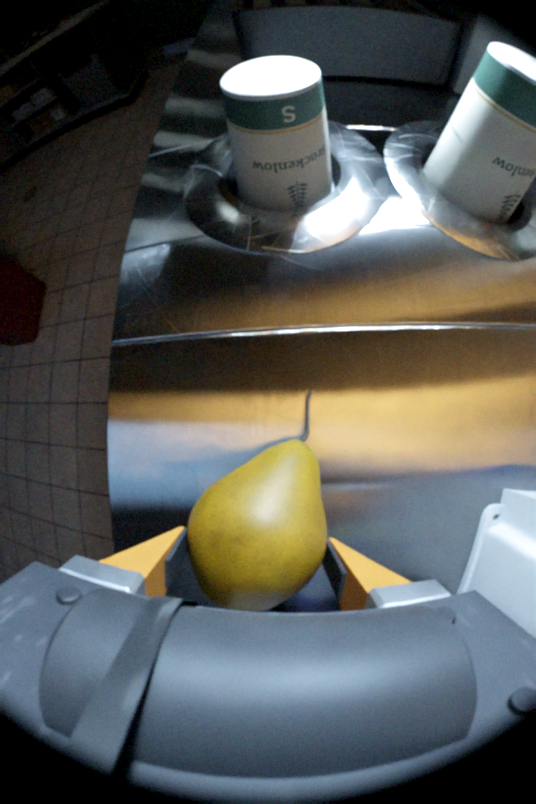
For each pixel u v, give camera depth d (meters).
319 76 0.104
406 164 0.174
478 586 0.116
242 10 0.128
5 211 1.602
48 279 1.351
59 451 1.180
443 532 0.139
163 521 0.162
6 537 1.170
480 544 0.129
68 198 1.451
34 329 1.270
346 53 0.169
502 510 0.130
